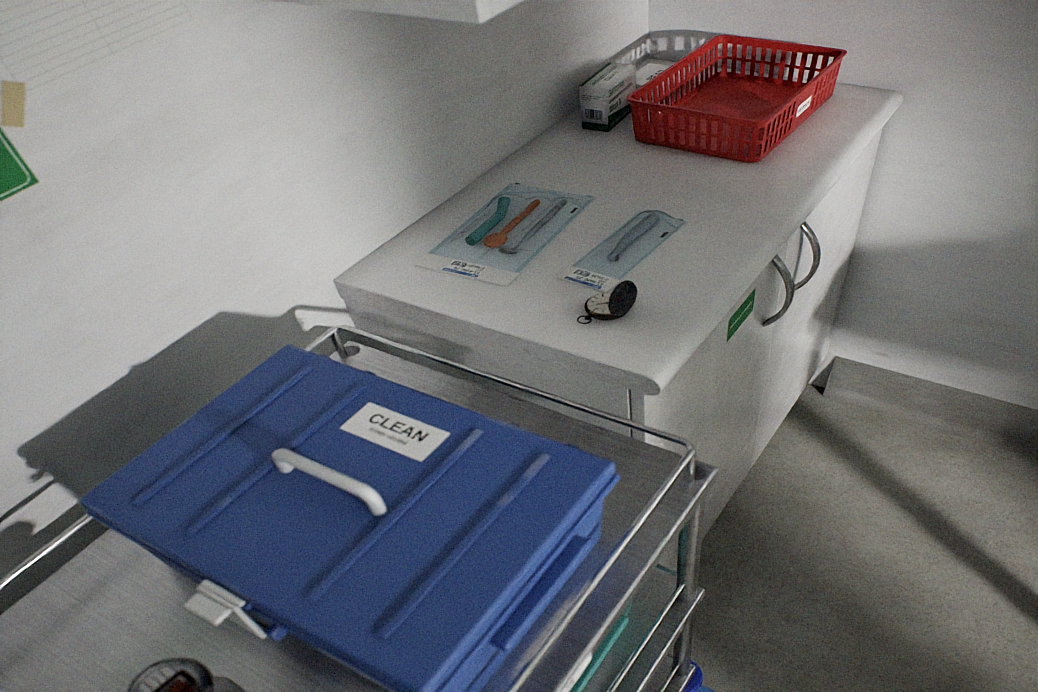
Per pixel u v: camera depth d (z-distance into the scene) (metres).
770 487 1.755
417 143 1.089
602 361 0.893
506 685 0.652
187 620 0.723
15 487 0.799
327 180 0.982
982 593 1.522
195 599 0.608
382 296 1.024
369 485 0.673
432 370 0.949
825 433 1.856
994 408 1.740
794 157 1.191
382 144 1.035
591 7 1.299
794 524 1.678
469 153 1.191
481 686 0.640
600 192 1.164
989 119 1.296
